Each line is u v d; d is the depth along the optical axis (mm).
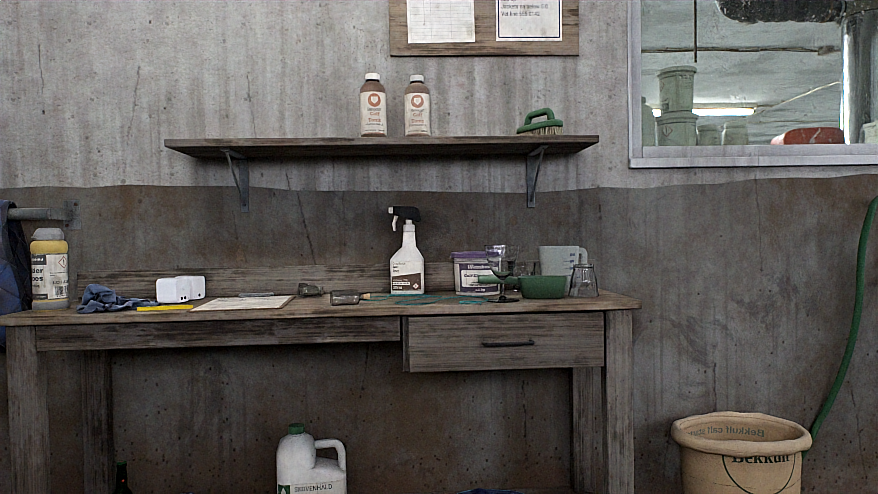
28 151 1802
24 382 1450
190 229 1833
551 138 1659
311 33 1840
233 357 1849
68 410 1826
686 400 1934
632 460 1540
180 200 1829
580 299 1557
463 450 1897
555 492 1861
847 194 1947
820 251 1947
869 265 1957
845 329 1958
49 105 1802
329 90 1848
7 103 1796
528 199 1883
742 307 1937
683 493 1758
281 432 1863
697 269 1926
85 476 1775
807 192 1940
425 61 1862
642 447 1930
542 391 1907
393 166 1865
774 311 1943
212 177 1834
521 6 1862
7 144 1798
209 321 1473
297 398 1864
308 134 1847
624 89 1900
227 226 1839
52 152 1806
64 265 1545
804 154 1969
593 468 1861
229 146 1615
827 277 1951
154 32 1814
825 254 1948
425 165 1870
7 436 1817
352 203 1858
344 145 1634
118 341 1462
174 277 1812
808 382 1956
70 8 1799
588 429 1857
